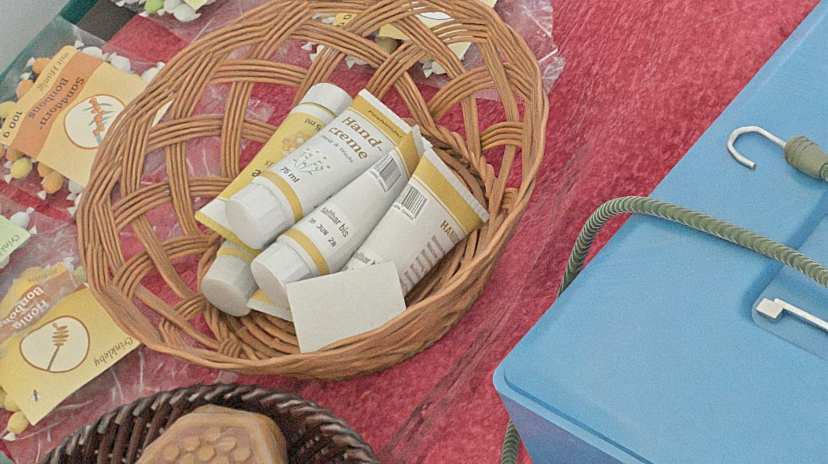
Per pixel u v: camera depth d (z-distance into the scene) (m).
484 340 1.109
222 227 1.125
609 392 0.956
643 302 0.985
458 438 1.072
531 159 1.077
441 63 1.184
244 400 1.041
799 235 0.993
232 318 1.152
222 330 1.134
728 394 0.939
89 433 1.049
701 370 0.951
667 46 1.162
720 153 1.034
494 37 1.143
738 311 0.970
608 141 1.161
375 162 1.140
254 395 1.039
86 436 1.049
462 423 1.078
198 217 1.123
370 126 1.155
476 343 1.109
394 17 1.187
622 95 1.167
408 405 1.094
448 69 1.184
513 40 1.128
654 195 1.033
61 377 1.124
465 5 1.157
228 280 1.125
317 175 1.117
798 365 0.940
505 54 1.137
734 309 0.970
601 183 1.152
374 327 1.093
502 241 1.047
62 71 1.290
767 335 0.955
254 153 1.245
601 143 1.163
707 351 0.957
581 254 1.064
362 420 1.095
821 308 0.967
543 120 1.080
